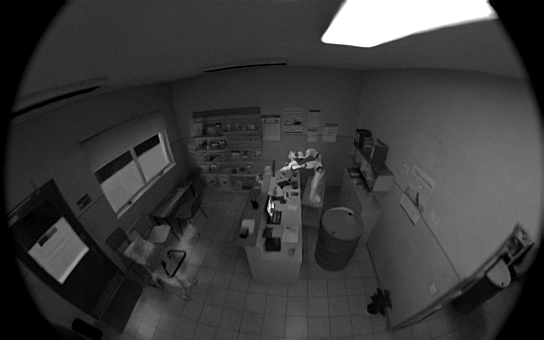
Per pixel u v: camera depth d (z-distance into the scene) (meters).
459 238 0.892
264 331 1.711
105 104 1.836
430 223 1.288
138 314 1.657
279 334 1.674
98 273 1.652
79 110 1.404
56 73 0.367
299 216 2.533
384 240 2.186
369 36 0.565
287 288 2.252
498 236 0.533
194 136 3.772
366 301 1.928
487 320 0.940
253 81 3.253
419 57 0.889
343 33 0.587
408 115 1.668
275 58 1.900
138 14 0.311
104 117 1.864
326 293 2.133
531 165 0.330
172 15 0.401
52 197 1.097
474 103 0.732
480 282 1.100
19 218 0.616
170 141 3.683
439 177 1.208
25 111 0.376
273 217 2.484
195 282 2.214
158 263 1.633
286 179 3.437
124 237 2.225
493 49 0.266
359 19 0.403
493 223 0.593
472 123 0.786
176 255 2.704
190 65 1.671
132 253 1.694
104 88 1.379
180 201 4.088
